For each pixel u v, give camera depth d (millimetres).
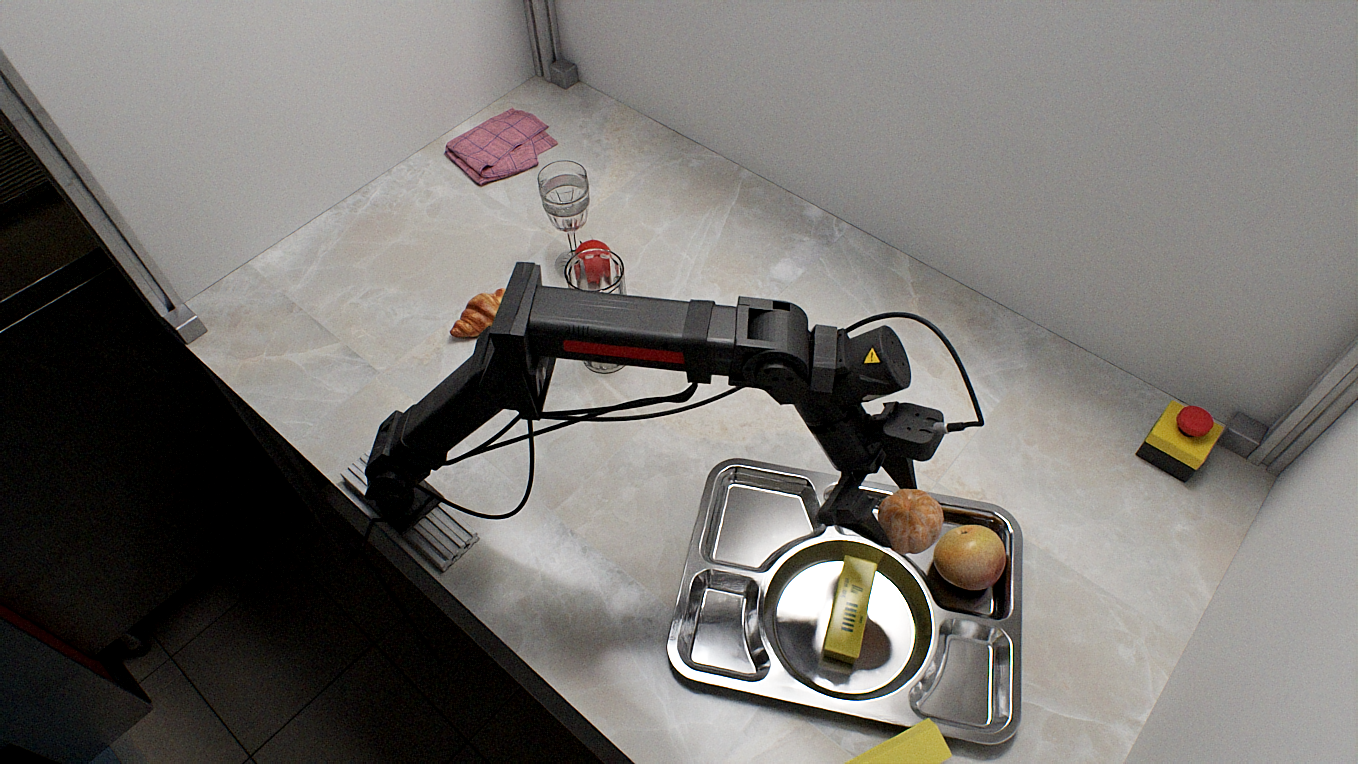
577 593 1064
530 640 1031
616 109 1614
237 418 1653
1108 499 1123
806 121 1346
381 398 1241
